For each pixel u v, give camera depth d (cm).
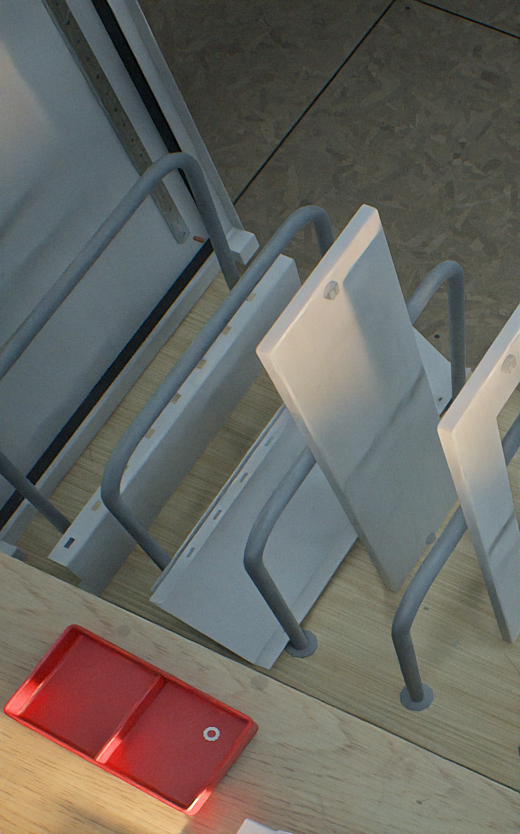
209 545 132.0
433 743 136.6
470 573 142.5
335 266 91.1
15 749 92.1
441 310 199.4
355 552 143.1
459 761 136.1
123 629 94.9
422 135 209.4
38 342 134.2
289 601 140.5
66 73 118.2
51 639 94.6
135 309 147.1
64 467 144.2
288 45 214.8
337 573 142.3
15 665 94.0
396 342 107.5
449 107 211.1
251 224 203.9
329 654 139.5
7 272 124.6
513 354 90.7
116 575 142.0
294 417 99.2
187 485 145.4
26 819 90.6
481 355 197.1
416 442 123.7
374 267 96.8
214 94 211.6
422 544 141.1
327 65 213.6
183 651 94.4
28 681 91.1
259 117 210.3
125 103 127.8
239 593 135.7
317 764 92.0
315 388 97.9
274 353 89.2
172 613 130.6
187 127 134.1
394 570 136.7
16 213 121.6
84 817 90.6
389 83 212.5
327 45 214.9
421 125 210.0
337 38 215.3
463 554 143.1
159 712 92.7
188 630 140.2
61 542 130.5
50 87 117.2
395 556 134.8
